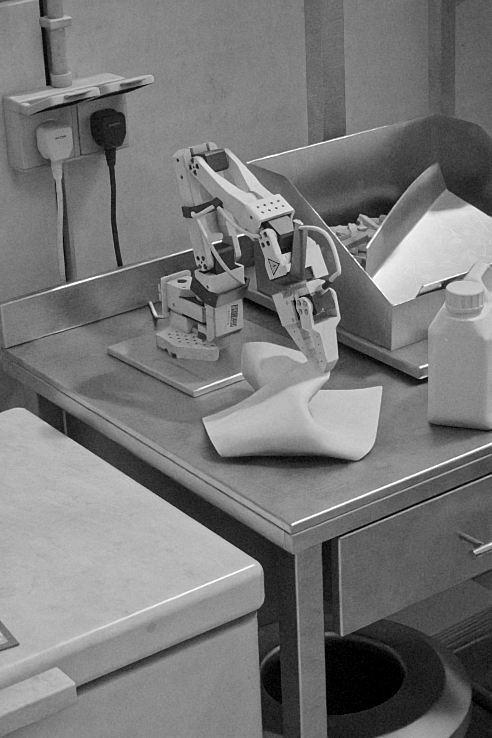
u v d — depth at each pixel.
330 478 1.847
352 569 1.839
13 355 2.182
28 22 2.146
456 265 2.187
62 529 1.853
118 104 2.209
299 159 2.272
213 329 2.090
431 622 2.599
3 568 1.784
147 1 2.238
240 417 1.917
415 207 2.226
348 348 2.154
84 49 2.205
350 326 2.139
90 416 2.055
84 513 1.883
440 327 1.895
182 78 2.307
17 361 2.177
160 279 2.162
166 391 2.062
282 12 2.371
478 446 1.899
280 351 2.023
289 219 1.973
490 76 2.640
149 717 1.749
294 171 2.272
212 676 1.783
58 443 2.039
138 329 2.237
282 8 2.369
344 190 2.329
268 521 1.794
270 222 1.960
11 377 2.293
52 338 2.222
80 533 1.843
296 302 1.952
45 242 2.260
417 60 2.543
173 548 1.807
